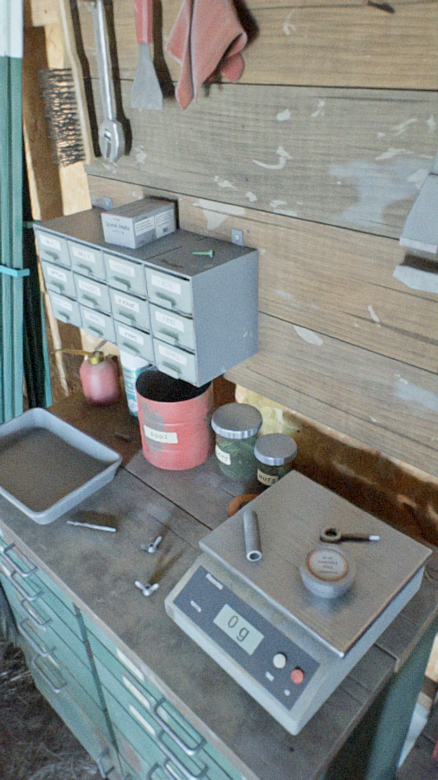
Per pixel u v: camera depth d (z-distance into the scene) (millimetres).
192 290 849
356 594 745
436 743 698
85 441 1159
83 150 1078
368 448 1024
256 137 839
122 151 1014
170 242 977
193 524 996
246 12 765
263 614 752
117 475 1113
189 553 941
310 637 719
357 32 674
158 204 994
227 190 923
